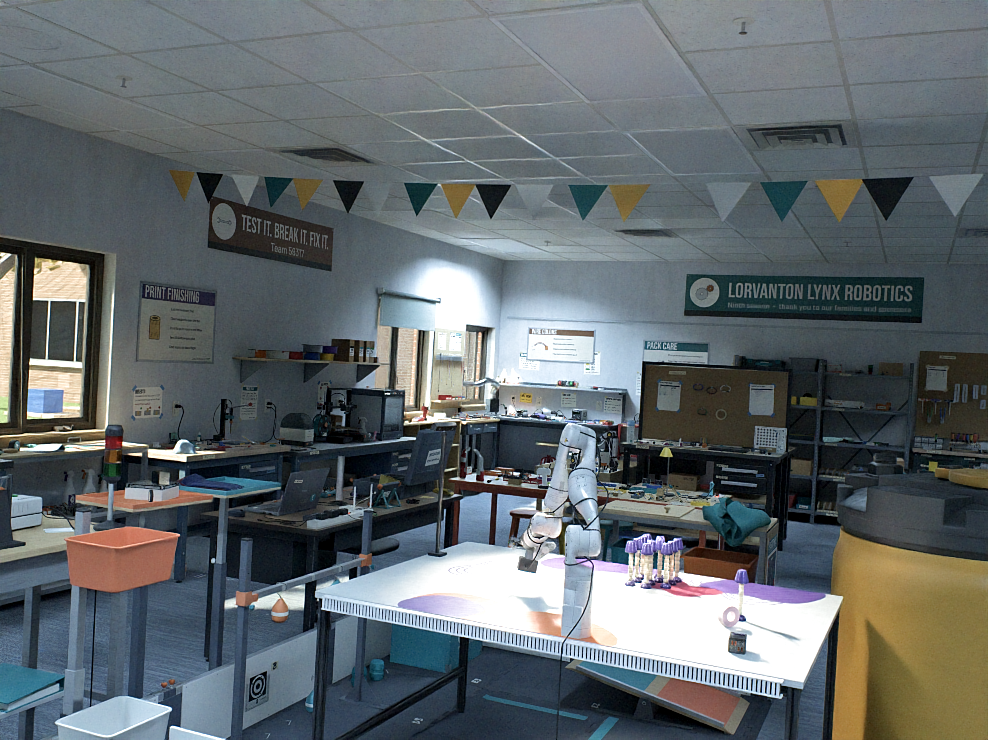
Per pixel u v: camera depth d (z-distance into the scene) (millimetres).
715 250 10336
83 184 6202
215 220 7370
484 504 10561
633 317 11790
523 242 10547
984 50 3759
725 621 3093
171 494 3938
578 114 5053
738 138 5334
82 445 6053
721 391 8978
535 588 3484
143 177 6674
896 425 10565
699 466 9345
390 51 4178
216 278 7424
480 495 11247
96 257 6467
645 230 9126
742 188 5002
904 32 3614
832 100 4545
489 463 12446
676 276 11581
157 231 6824
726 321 11332
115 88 5046
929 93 4352
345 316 9126
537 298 12307
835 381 10829
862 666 3591
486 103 4937
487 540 8456
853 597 3657
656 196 7315
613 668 4590
